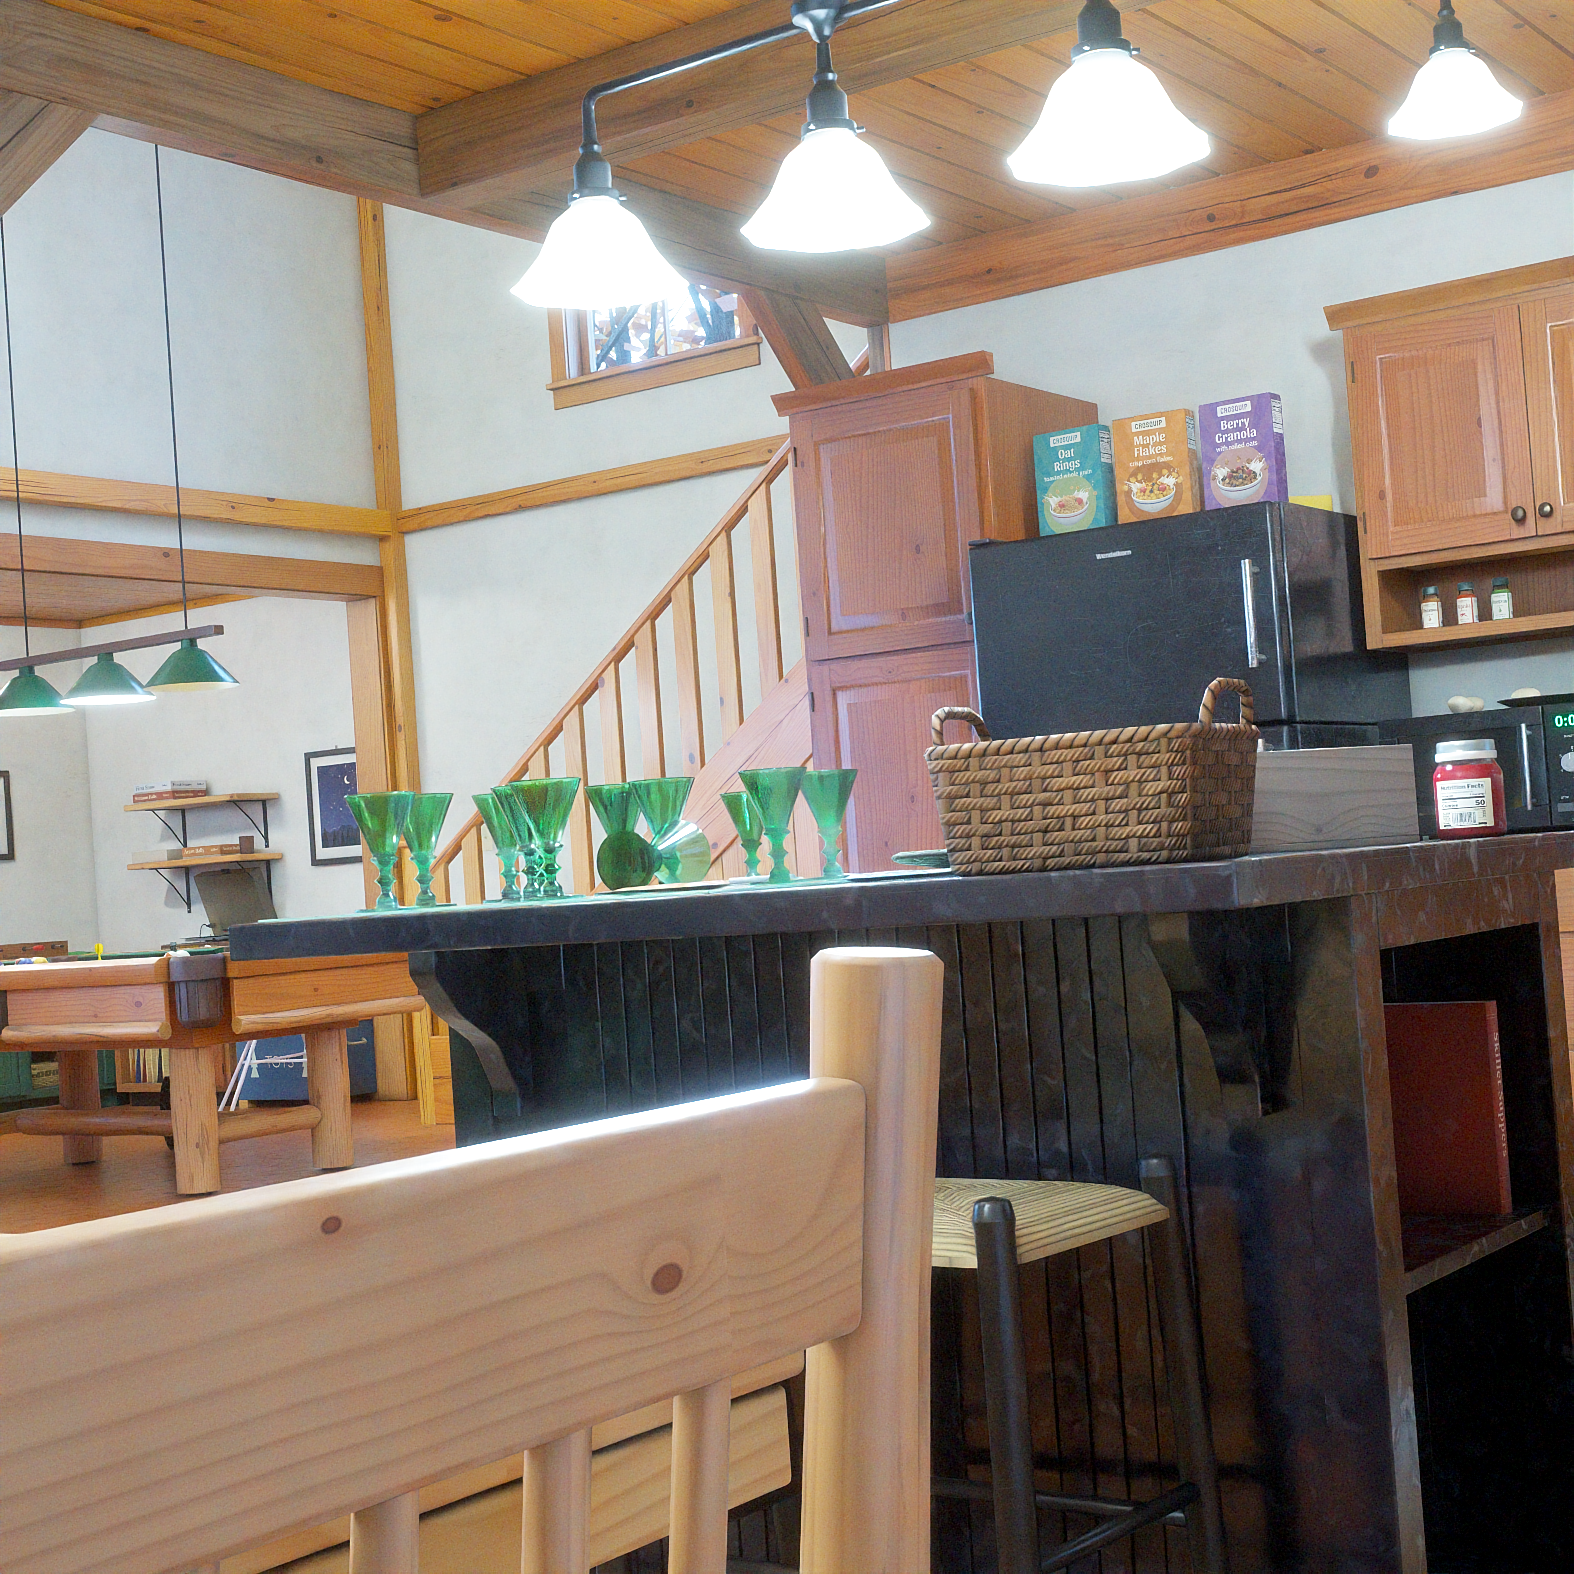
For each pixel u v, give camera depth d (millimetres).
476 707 11209
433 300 11330
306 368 11146
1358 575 5719
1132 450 5809
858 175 2747
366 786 11440
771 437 10145
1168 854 2025
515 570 11055
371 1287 607
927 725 6045
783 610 10178
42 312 9955
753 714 9038
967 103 5486
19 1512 520
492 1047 2720
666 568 10541
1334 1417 2195
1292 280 6118
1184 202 6280
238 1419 571
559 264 2936
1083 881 1999
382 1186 611
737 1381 1069
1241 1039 2189
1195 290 6275
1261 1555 2247
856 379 6136
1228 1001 2165
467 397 11213
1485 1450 2685
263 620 12040
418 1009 8477
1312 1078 2202
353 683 11480
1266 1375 2241
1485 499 5493
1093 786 2051
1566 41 5343
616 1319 690
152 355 10410
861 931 2491
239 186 10893
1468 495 5515
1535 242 5756
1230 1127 2258
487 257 11127
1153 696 5508
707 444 10400
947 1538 2441
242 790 12149
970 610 5966
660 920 2261
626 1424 1006
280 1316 581
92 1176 8925
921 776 6058
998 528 5967
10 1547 518
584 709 10827
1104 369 6433
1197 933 2124
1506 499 5464
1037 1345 2376
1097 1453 2339
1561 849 2579
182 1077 8054
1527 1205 2601
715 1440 738
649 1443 1023
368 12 4667
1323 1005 2195
